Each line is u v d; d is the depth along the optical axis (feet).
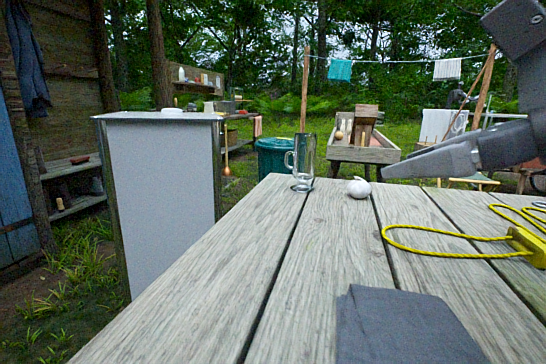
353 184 2.001
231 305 0.932
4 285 4.602
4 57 4.223
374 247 1.341
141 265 3.574
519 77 0.783
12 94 4.384
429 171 0.862
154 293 0.978
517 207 1.937
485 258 1.300
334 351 0.772
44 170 5.937
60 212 6.318
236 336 0.810
